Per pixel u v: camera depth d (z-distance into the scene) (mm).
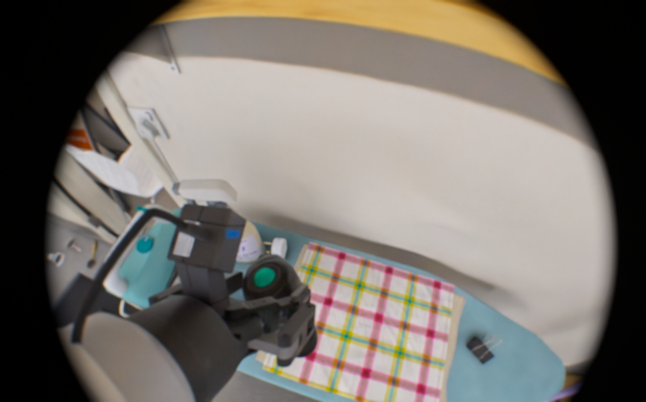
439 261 694
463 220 523
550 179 367
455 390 469
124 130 571
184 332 133
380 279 577
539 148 332
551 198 396
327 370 486
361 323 529
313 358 496
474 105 318
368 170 486
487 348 484
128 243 107
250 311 195
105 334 98
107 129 1453
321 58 328
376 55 304
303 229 775
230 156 575
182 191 383
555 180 365
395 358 498
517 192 414
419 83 319
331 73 343
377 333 521
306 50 323
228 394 1218
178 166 677
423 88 323
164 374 103
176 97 458
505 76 271
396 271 588
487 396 462
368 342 512
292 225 775
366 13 98
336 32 292
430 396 463
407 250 696
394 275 583
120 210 1487
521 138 331
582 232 428
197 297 169
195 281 164
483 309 548
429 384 474
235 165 599
